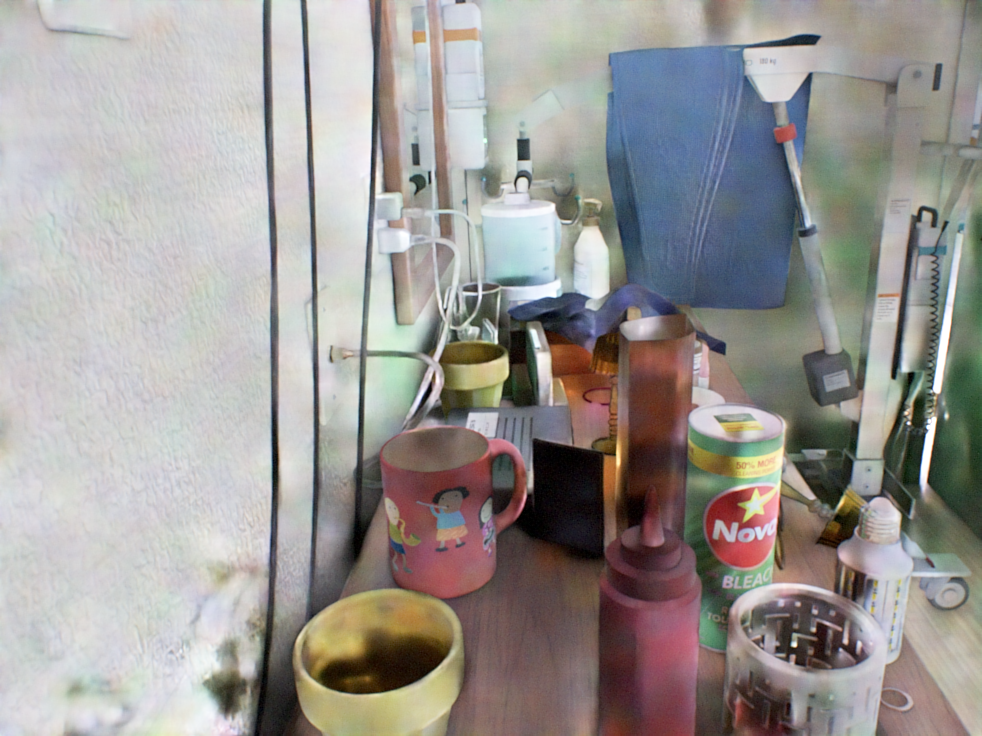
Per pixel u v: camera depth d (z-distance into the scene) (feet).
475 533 2.178
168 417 1.414
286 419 2.033
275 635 1.923
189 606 1.479
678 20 7.131
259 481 1.840
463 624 2.100
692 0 7.069
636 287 3.866
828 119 7.315
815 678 1.435
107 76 1.240
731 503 1.809
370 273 2.295
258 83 1.883
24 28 1.045
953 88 7.151
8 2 1.015
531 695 1.840
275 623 1.925
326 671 1.648
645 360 2.104
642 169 6.217
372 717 1.428
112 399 1.236
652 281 6.495
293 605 2.058
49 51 1.096
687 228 6.305
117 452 1.247
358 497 2.444
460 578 2.191
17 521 1.013
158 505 1.372
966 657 5.891
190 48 1.529
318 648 1.644
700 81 5.929
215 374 1.613
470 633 2.063
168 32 1.441
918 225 6.283
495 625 2.090
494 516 2.371
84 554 1.155
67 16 1.112
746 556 1.850
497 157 7.643
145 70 1.357
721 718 1.747
